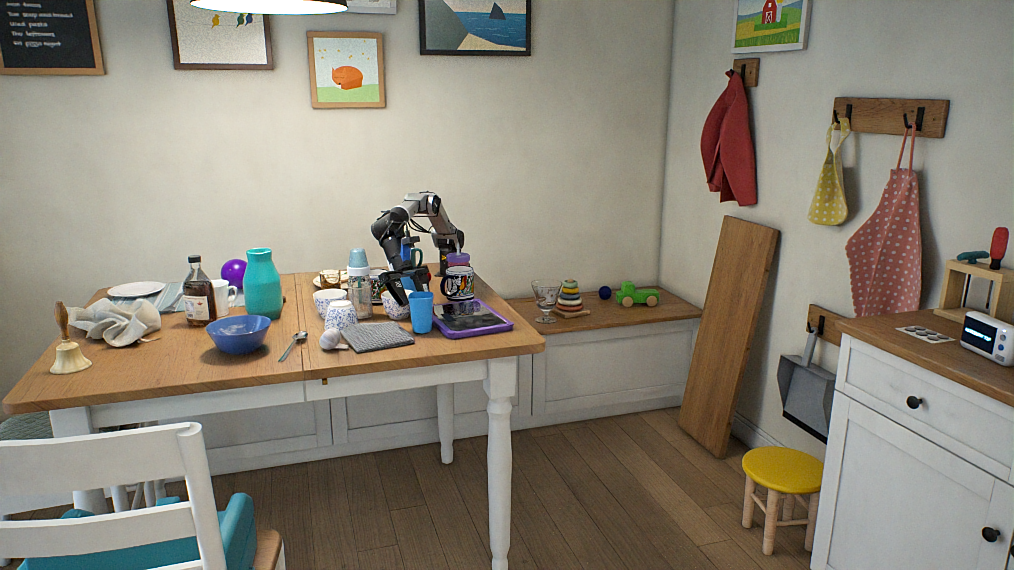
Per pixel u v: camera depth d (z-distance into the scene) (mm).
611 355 2947
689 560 2131
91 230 2607
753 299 2572
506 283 3168
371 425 2701
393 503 2420
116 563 1141
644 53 3080
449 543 2210
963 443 1469
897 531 1658
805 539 2179
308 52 2653
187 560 1163
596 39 2999
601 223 3233
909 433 1595
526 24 2872
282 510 2380
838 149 2135
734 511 2375
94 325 1805
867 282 2112
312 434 2636
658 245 3354
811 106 2329
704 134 2763
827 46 2240
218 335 1644
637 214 3277
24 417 1975
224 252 2769
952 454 1493
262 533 1528
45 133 2483
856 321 1753
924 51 1908
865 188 2141
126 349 1733
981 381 1401
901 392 1614
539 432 2913
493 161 3002
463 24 2800
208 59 2562
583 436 2880
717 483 2541
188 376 1573
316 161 2784
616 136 3143
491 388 1842
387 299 1922
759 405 2726
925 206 1945
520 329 1874
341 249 2904
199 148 2645
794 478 2104
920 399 1555
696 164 3005
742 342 2613
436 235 2334
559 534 2254
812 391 2412
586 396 2957
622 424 2981
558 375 2894
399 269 1845
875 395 1688
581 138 3095
